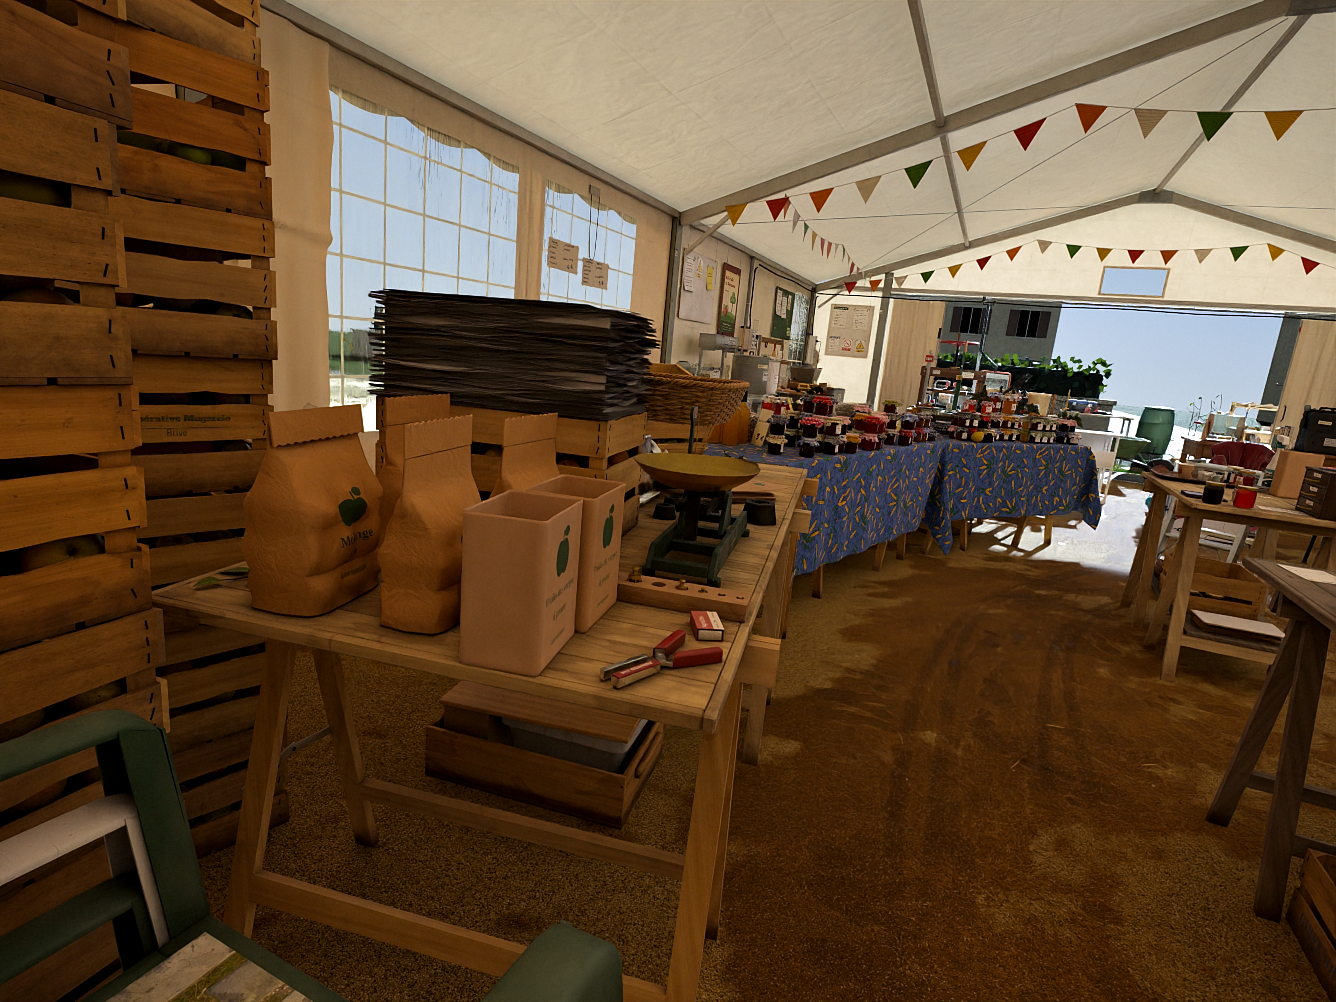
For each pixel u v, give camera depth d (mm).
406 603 966
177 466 1370
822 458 3148
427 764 1883
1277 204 7500
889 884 1646
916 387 9981
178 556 1374
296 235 2838
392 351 1410
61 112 690
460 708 1875
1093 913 1613
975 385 11865
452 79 3342
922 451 4112
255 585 991
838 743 2241
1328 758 2430
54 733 577
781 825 1820
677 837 1740
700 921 1082
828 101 4347
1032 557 4865
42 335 705
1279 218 7884
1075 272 8969
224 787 1544
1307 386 8141
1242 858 1856
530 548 844
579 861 1630
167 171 1247
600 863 1630
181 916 663
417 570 951
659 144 4487
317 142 2857
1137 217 8611
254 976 626
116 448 789
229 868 1517
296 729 2050
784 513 1951
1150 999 1398
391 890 1497
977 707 2572
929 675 2808
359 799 1550
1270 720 1827
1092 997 1390
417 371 1423
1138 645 3353
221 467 1428
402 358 1408
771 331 8904
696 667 946
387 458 1168
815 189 5998
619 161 4639
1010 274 9284
